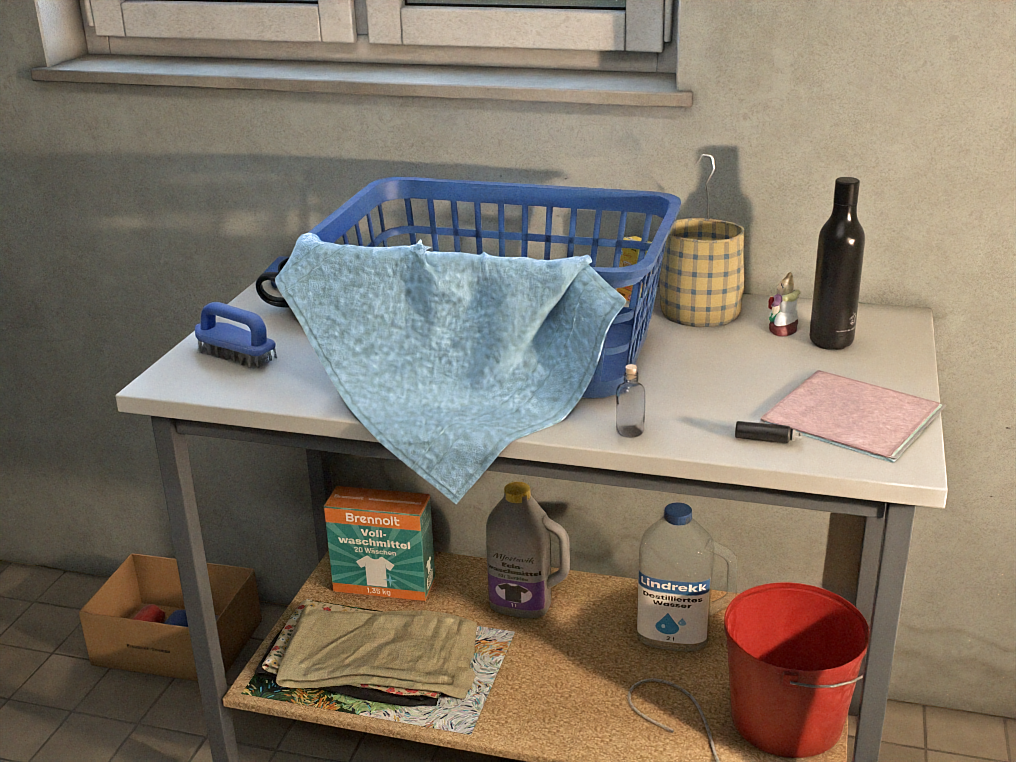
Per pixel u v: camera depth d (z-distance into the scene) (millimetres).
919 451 1616
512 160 2133
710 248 1933
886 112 1928
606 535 2428
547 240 2002
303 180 2261
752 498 1656
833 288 1853
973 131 1905
